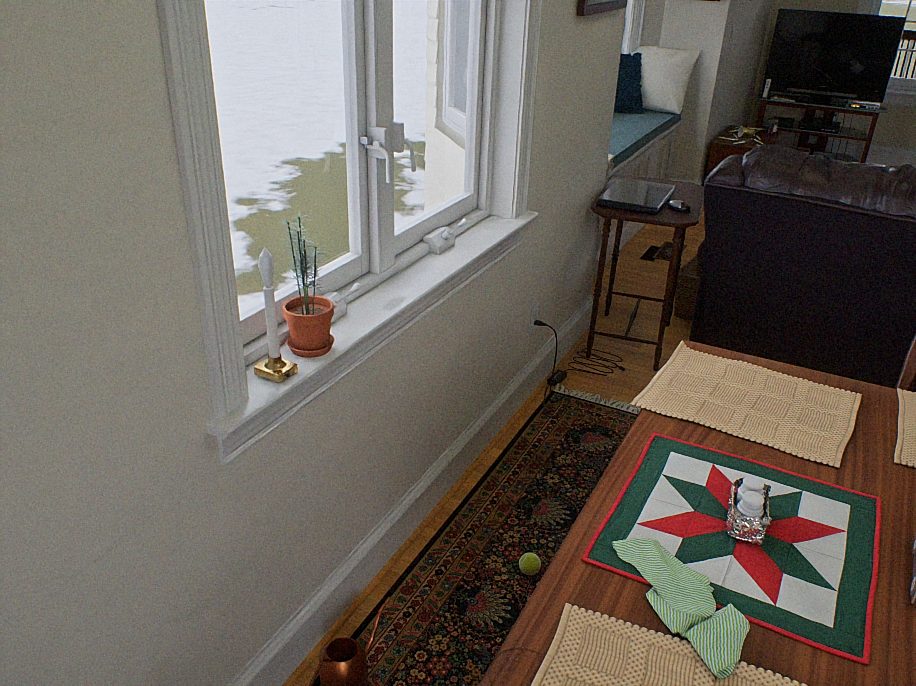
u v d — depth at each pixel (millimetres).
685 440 1695
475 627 2158
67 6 1031
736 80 6135
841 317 2976
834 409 1822
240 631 1760
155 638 1503
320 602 2031
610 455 2900
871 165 2841
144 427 1341
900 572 1355
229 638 1728
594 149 3254
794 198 2816
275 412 1653
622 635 1207
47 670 1279
